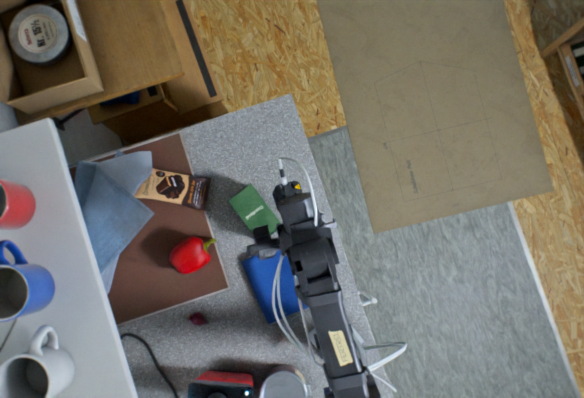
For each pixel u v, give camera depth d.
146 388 1.390
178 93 2.102
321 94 2.357
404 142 2.341
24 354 0.850
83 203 1.408
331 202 2.326
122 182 1.399
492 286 2.303
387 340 2.287
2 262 0.870
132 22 1.434
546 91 2.360
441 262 2.309
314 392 1.390
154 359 1.389
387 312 2.295
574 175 2.336
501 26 2.377
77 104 1.419
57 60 1.410
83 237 0.957
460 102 2.354
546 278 2.306
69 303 0.949
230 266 1.411
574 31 2.070
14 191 0.891
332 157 2.339
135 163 1.400
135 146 1.428
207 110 2.204
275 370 1.346
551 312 2.296
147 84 1.429
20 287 0.944
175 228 1.414
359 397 0.937
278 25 2.377
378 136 2.343
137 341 1.398
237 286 1.408
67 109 1.420
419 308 2.296
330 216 1.421
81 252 0.955
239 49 2.370
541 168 2.335
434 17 2.379
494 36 2.374
